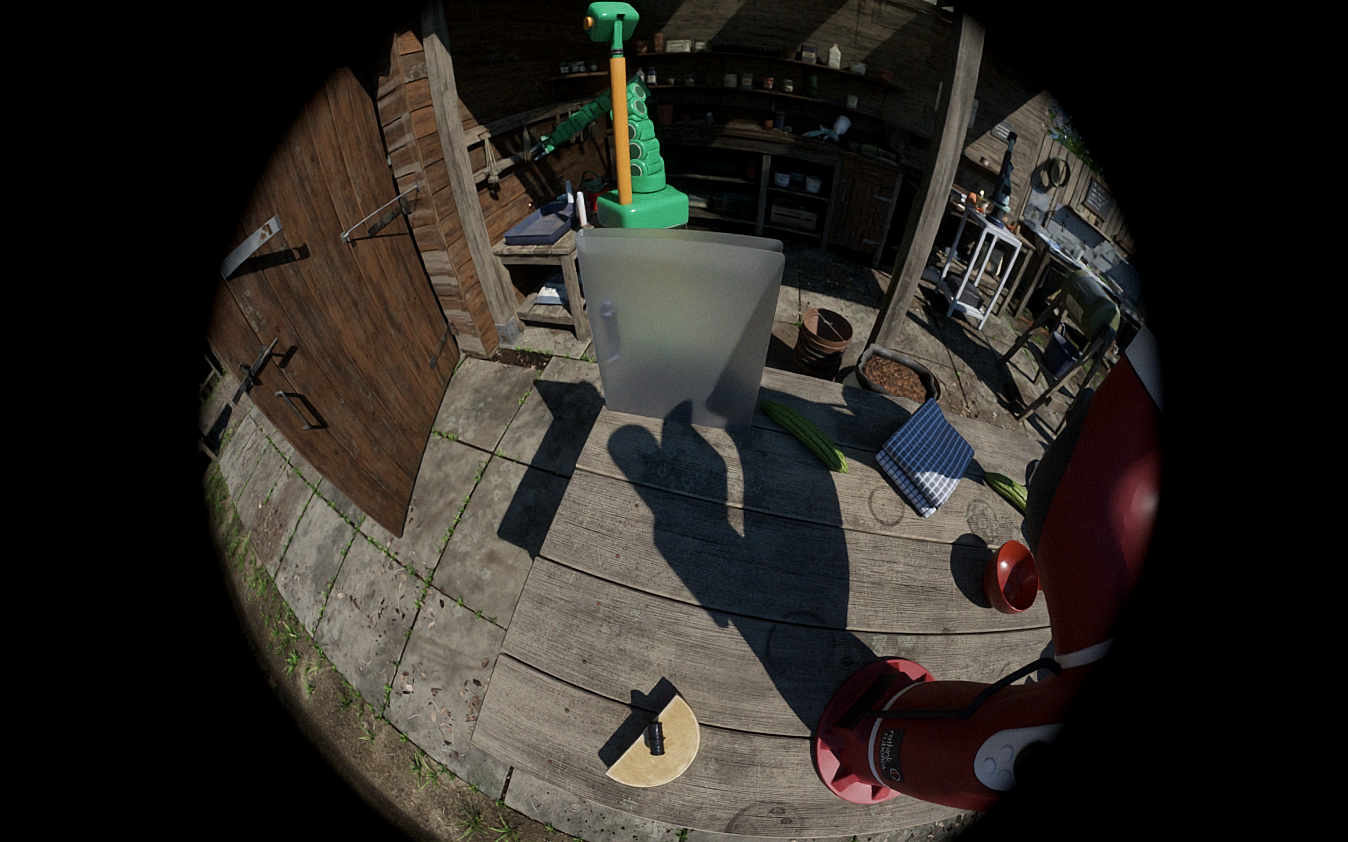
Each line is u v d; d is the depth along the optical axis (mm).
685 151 2831
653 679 373
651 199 1198
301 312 661
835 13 1430
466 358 1902
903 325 2126
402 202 1129
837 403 645
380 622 962
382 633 936
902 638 382
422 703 804
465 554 1202
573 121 1269
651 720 339
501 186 1540
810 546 481
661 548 484
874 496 525
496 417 1622
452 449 1505
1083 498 136
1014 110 1329
